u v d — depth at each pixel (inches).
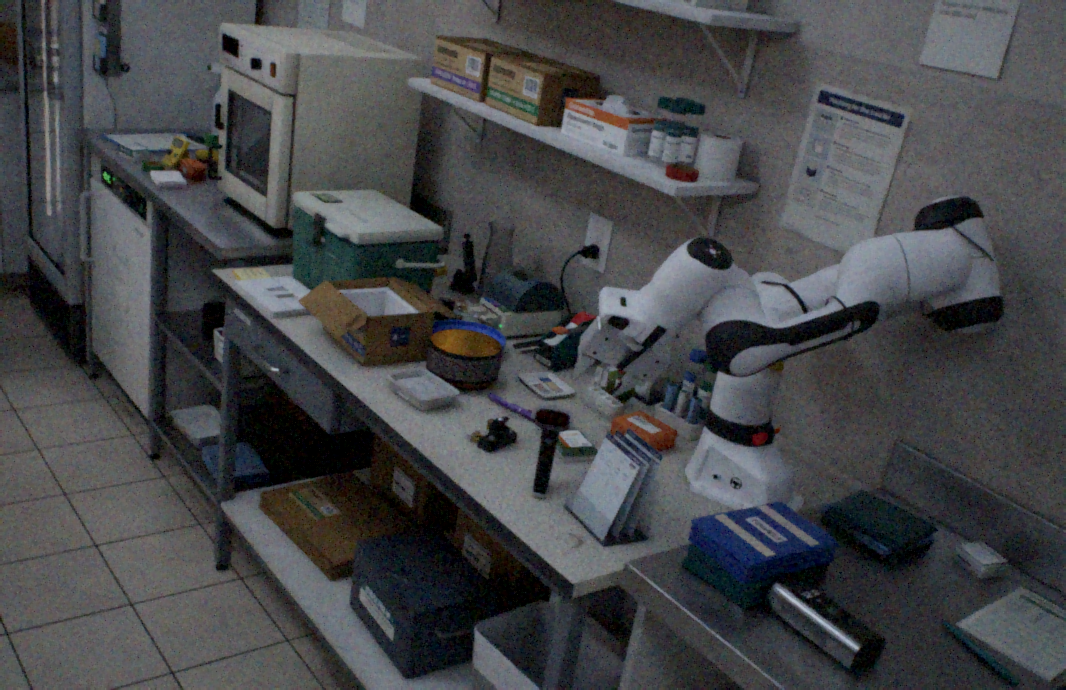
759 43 84.68
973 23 70.54
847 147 79.39
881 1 75.74
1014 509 72.00
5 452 135.13
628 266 99.95
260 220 117.63
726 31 87.16
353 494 116.92
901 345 77.99
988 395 73.12
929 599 67.07
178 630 109.22
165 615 111.05
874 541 70.66
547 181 107.80
